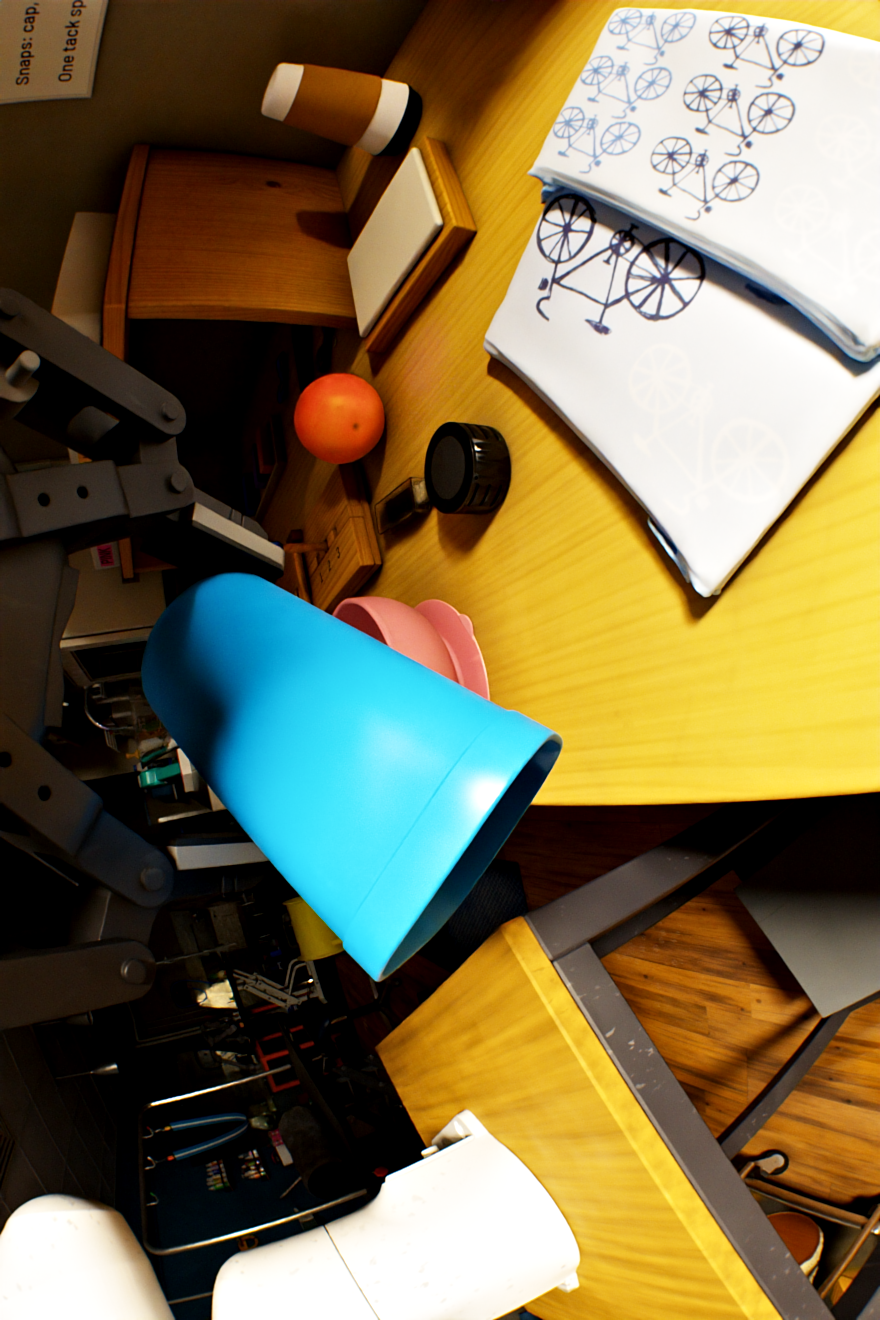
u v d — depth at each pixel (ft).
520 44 0.568
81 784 0.264
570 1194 0.770
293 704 0.355
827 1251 1.769
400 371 1.122
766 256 0.377
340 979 13.500
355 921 0.308
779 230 0.358
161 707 0.416
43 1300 0.396
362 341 1.266
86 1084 12.091
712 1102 3.361
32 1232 0.537
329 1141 5.023
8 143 0.738
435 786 0.310
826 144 0.275
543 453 0.791
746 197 0.374
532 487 0.827
